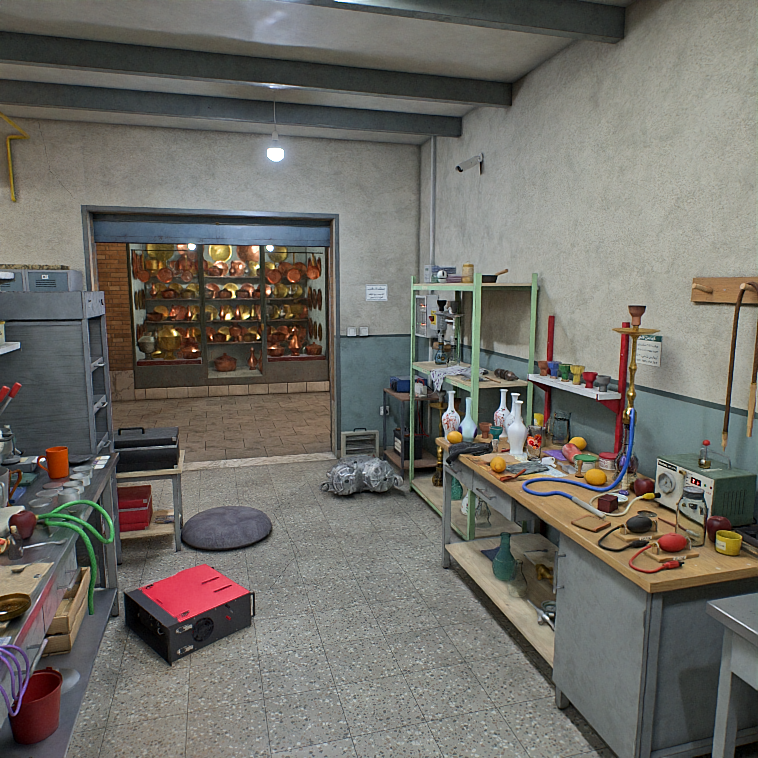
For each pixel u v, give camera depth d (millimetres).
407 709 2393
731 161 2304
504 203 4078
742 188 2261
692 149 2486
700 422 2502
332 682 2555
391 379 5587
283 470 5485
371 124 4518
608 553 1990
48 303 2852
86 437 2996
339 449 5844
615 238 2979
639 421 2862
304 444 6384
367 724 2311
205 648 2792
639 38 2761
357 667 2656
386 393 5894
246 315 11154
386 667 2656
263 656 2733
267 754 2162
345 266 5599
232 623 2905
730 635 1662
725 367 2368
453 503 4384
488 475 2837
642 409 2838
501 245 4144
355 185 5514
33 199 4835
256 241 5621
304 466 5607
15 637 1424
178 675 2599
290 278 9480
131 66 3305
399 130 4582
